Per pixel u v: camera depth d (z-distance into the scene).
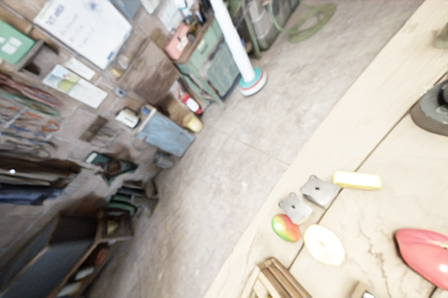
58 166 1.815
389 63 0.529
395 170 0.406
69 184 1.943
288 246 0.452
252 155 1.578
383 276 0.354
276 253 0.462
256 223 0.529
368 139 0.460
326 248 0.402
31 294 1.787
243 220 1.327
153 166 2.508
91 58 1.619
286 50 2.013
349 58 1.450
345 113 0.525
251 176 1.472
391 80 0.502
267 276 0.331
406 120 0.440
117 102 1.870
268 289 0.311
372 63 0.557
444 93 0.376
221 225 1.433
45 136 1.679
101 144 1.954
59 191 1.836
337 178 0.408
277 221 0.424
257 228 0.520
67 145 1.791
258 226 0.521
